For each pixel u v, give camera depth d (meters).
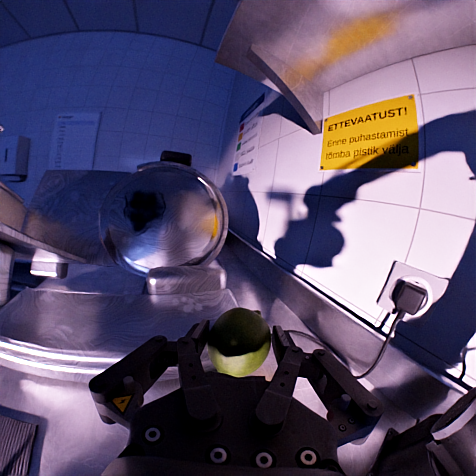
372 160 0.188
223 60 0.208
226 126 1.039
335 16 0.072
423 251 0.122
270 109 0.479
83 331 0.090
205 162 1.104
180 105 0.878
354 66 0.151
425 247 0.120
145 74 0.665
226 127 1.036
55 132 0.466
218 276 0.242
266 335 0.108
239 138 0.748
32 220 0.114
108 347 0.090
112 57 0.476
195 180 0.311
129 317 0.138
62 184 0.161
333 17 0.075
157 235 0.231
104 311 0.129
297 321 0.290
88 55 0.361
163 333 0.133
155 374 0.058
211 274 0.237
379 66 0.124
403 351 0.105
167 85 0.776
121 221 0.207
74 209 0.167
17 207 0.084
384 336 0.149
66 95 0.415
